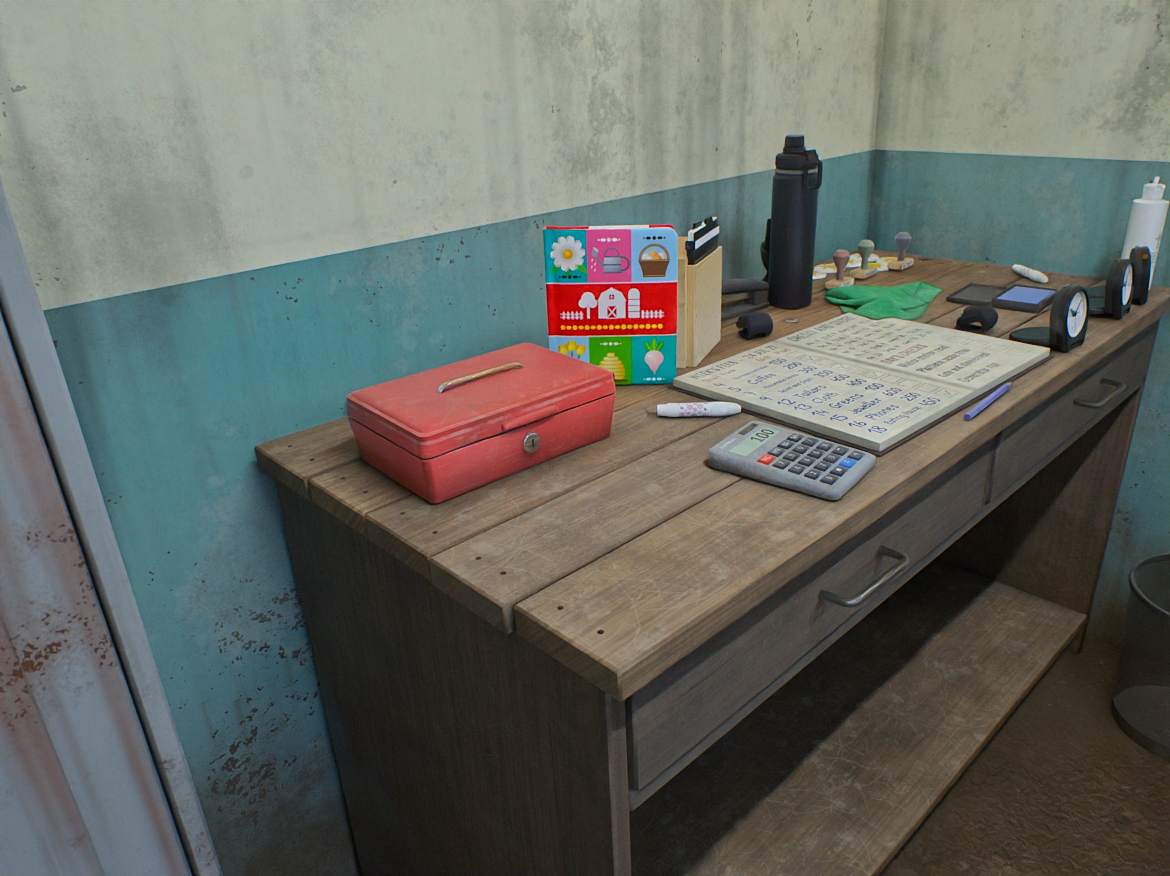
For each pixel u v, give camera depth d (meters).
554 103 1.193
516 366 0.951
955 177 1.702
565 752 0.709
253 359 0.992
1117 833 1.355
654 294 1.075
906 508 0.917
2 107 0.769
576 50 1.195
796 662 0.841
